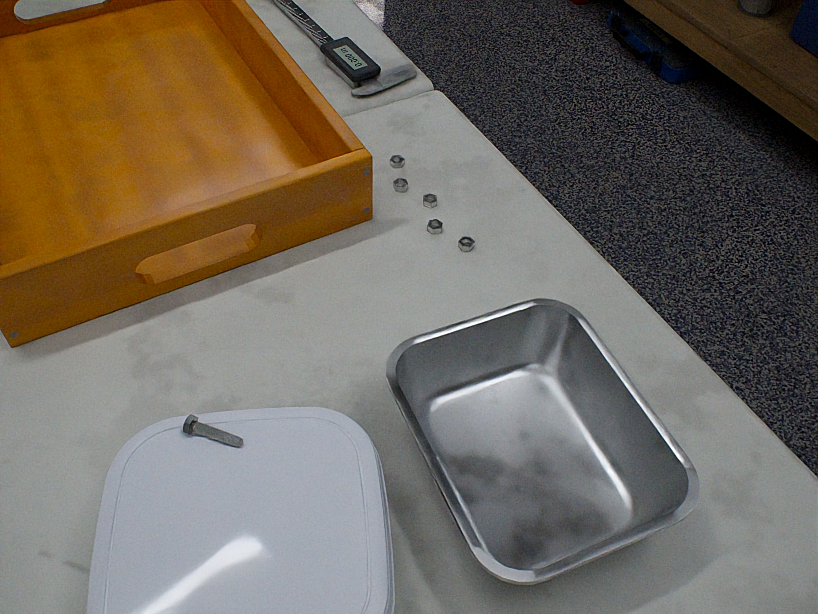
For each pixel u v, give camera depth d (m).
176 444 0.425
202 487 0.408
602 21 2.264
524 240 0.630
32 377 0.532
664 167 1.855
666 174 1.839
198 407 0.521
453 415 0.521
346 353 0.553
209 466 0.416
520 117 1.961
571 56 2.143
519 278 0.604
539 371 0.544
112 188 0.643
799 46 1.838
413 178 0.674
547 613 0.442
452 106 0.744
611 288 0.600
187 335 0.559
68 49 0.768
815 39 1.791
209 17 0.813
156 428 0.432
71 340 0.553
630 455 0.485
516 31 2.215
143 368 0.540
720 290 1.610
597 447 0.507
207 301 0.580
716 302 1.588
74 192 0.638
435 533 0.470
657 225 1.727
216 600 0.371
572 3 2.324
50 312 0.541
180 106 0.715
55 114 0.702
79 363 0.541
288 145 0.685
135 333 0.559
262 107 0.718
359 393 0.532
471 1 2.313
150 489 0.407
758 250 1.687
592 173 1.832
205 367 0.542
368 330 0.567
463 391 0.532
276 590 0.375
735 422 0.527
